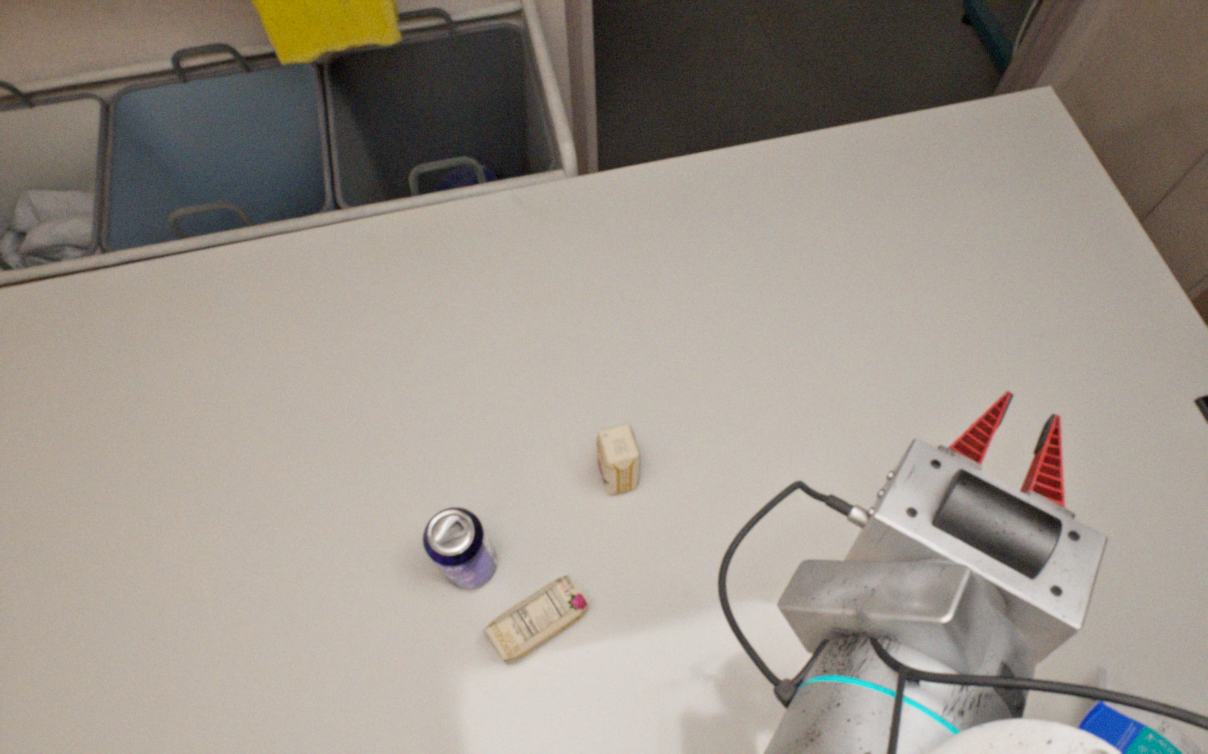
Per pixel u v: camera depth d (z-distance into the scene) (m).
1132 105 1.703
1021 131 1.155
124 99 1.308
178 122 1.373
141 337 1.028
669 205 1.106
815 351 1.005
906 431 0.957
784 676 0.840
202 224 1.522
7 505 0.932
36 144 1.355
